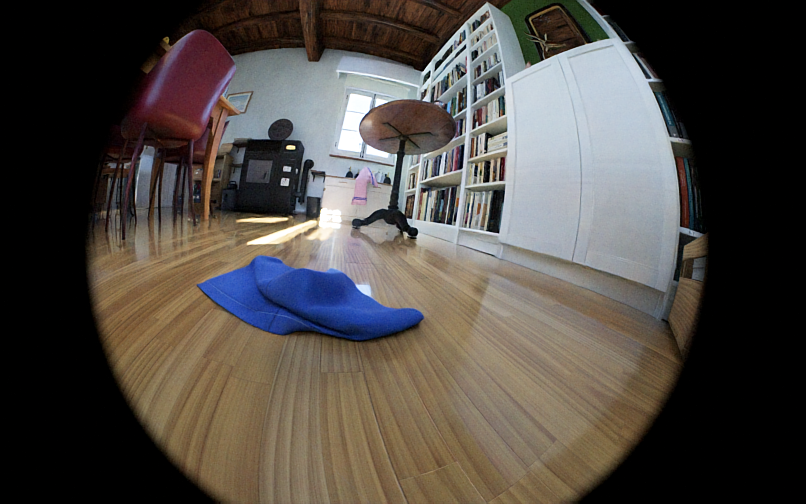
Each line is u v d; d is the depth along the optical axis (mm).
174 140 309
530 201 664
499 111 828
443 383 116
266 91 1807
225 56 254
